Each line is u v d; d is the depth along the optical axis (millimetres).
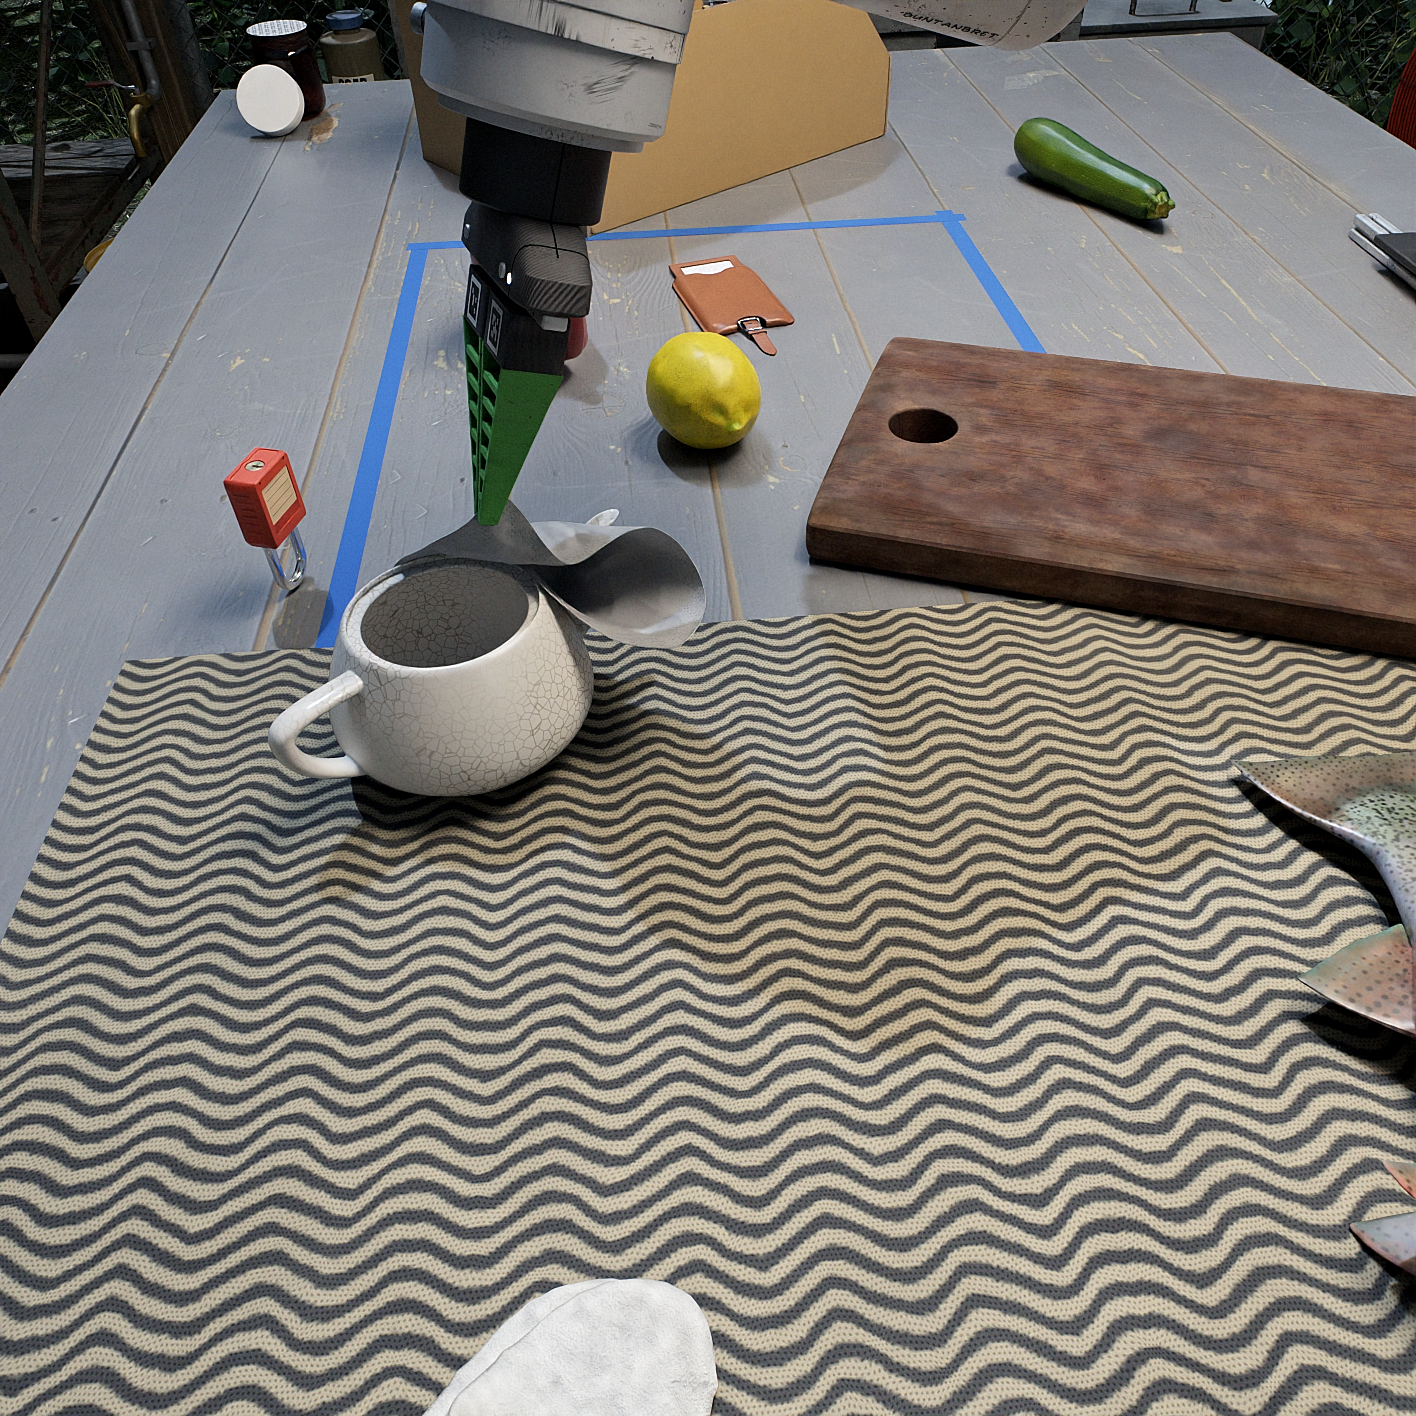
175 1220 418
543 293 426
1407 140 2795
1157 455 714
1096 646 632
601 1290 384
